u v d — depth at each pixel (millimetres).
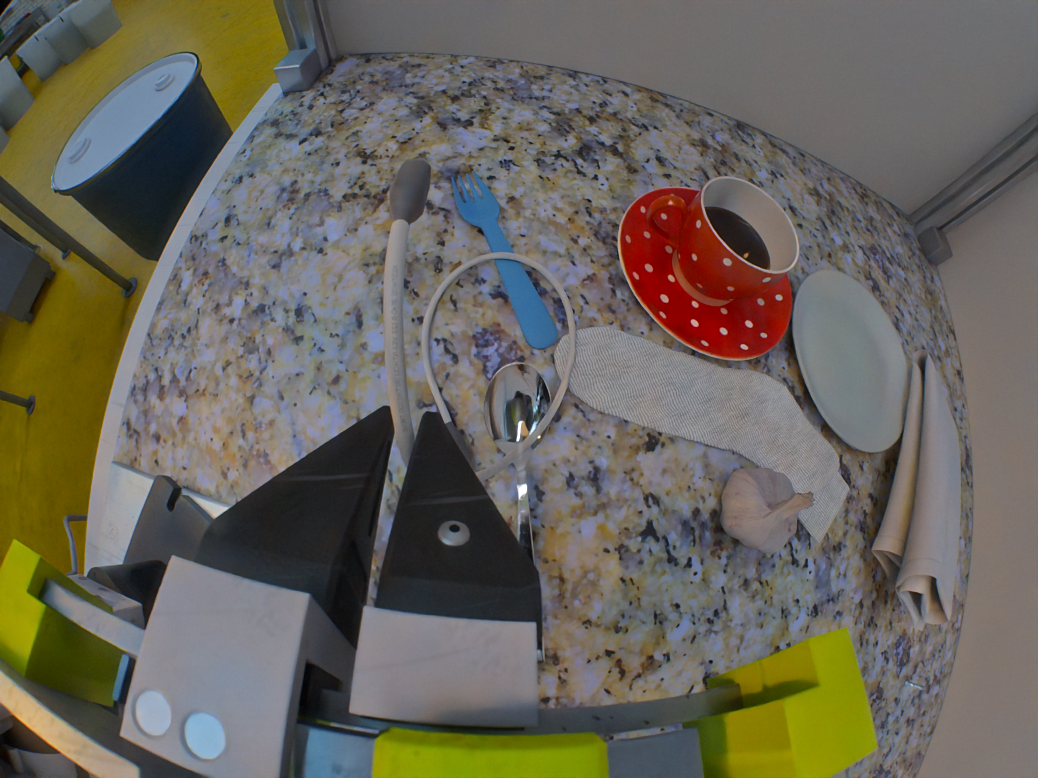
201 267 257
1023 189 192
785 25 226
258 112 307
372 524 84
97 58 1442
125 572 146
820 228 336
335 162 291
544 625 227
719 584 242
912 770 199
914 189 339
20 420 820
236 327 249
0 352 850
